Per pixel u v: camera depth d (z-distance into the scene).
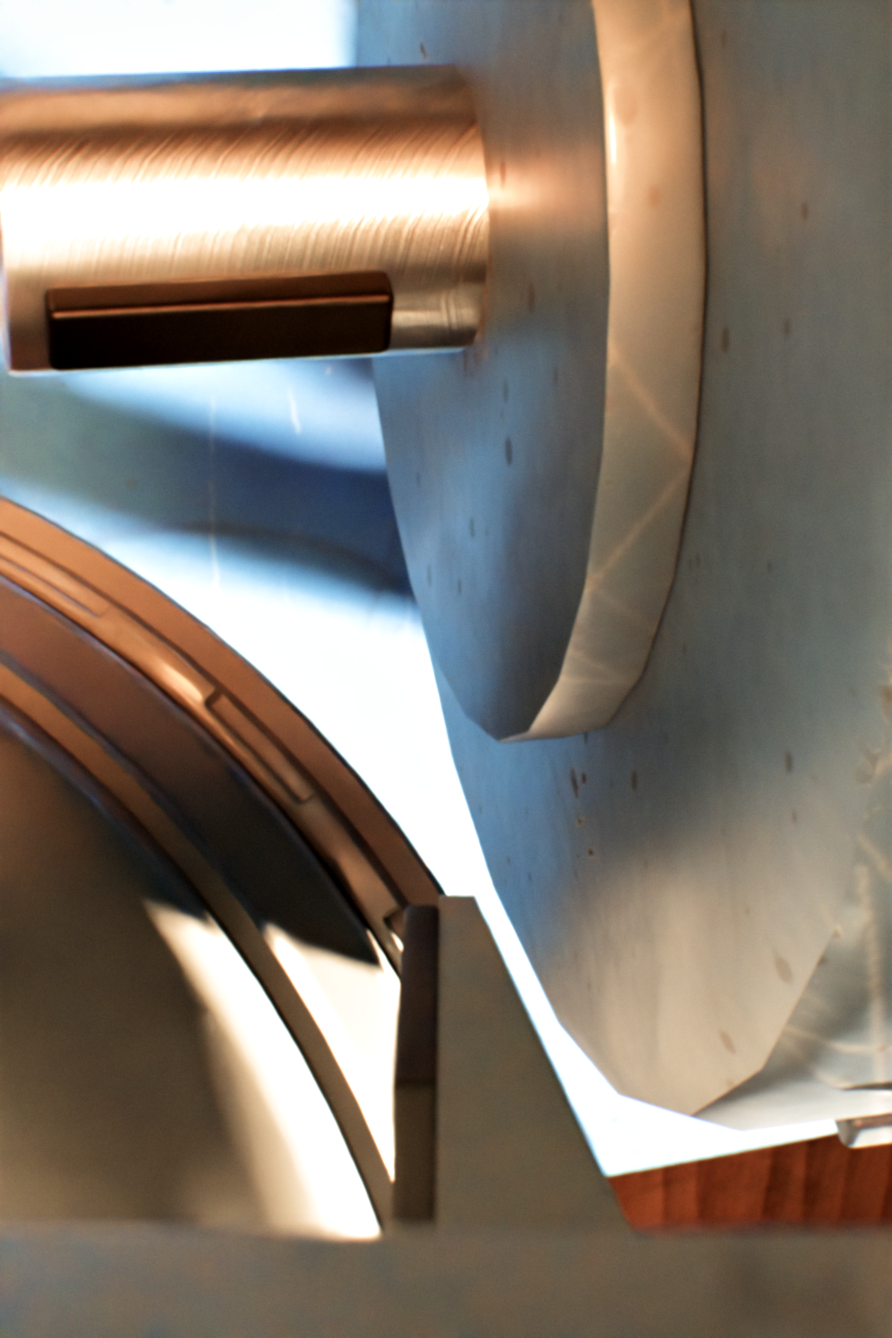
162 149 0.176
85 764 0.187
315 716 0.389
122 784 0.187
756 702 0.150
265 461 0.345
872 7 0.123
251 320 0.178
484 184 0.181
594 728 0.185
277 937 0.191
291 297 0.178
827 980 0.149
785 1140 0.532
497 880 0.229
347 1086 0.184
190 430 0.337
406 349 0.190
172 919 0.169
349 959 0.196
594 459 0.157
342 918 0.198
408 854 0.223
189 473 0.343
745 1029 0.160
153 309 0.175
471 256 0.182
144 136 0.177
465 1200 0.081
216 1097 0.163
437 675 0.250
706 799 0.162
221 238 0.177
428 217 0.180
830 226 0.131
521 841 0.218
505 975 0.112
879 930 0.144
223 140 0.178
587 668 0.171
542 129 0.163
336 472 0.349
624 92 0.149
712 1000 0.164
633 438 0.156
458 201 0.181
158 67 0.291
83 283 0.176
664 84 0.150
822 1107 0.172
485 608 0.194
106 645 0.216
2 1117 0.154
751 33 0.141
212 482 0.345
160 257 0.177
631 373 0.154
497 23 0.173
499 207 0.177
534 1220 0.079
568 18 0.155
